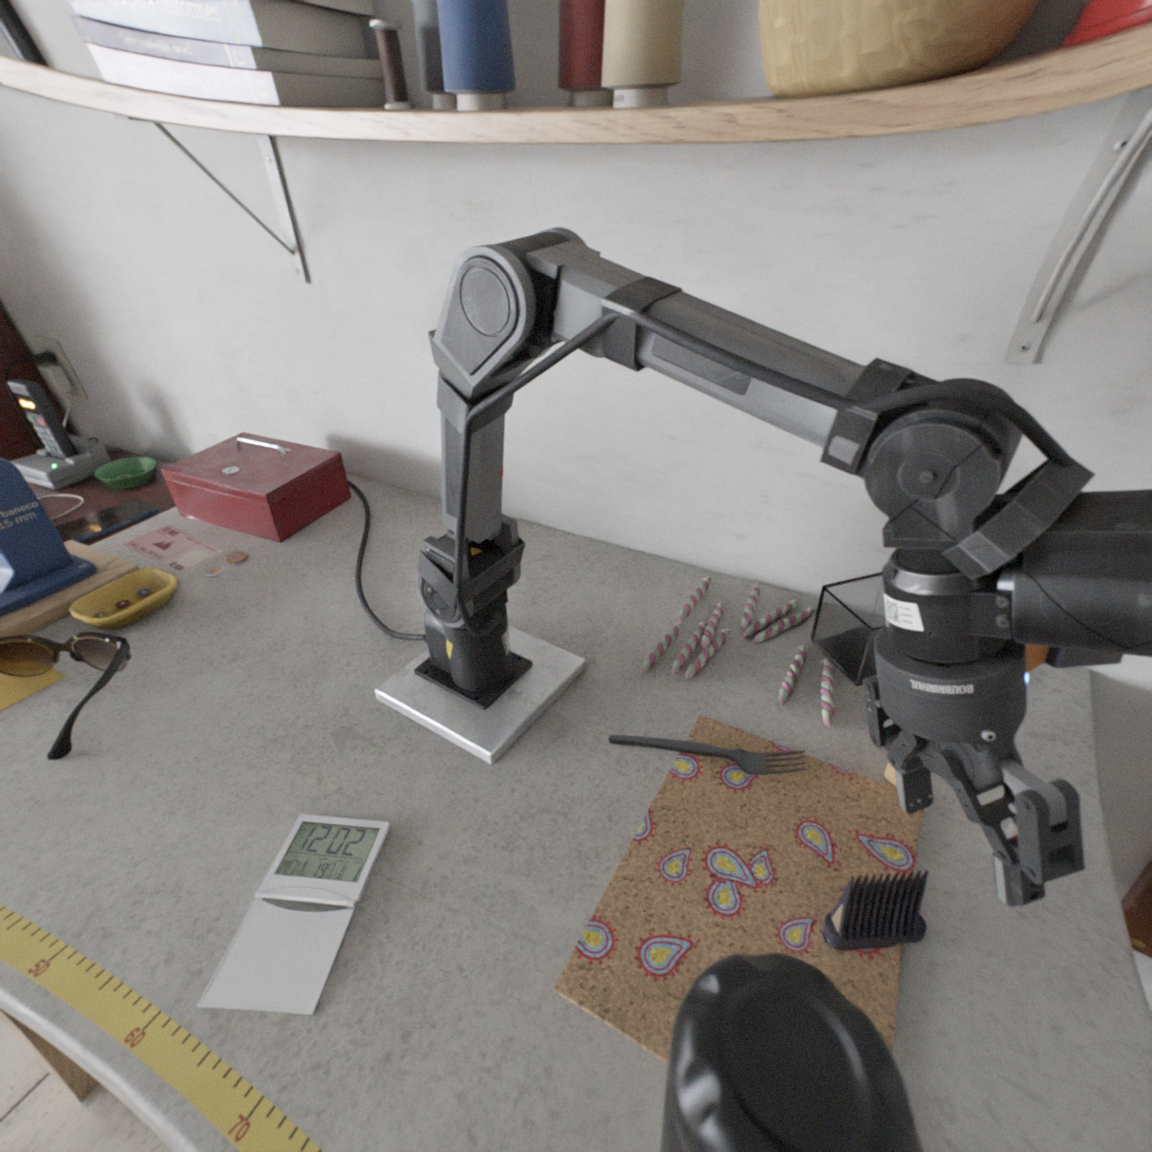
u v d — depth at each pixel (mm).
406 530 1010
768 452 787
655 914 524
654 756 650
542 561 932
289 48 679
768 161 648
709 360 386
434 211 845
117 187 1103
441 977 496
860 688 720
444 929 523
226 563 948
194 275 1120
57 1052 1117
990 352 638
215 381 1236
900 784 503
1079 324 602
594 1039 462
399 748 667
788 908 526
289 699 727
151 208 1090
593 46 590
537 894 543
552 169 749
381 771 645
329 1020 477
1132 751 766
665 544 924
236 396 1228
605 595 863
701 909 526
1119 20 424
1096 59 394
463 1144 425
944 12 433
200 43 682
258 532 997
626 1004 474
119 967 517
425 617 702
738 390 384
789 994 236
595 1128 428
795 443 767
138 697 738
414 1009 480
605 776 633
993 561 339
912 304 648
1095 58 394
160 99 708
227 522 1017
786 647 774
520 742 668
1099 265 581
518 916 529
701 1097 217
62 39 1008
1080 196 564
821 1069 221
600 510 950
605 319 401
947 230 610
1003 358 632
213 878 565
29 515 846
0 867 590
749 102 486
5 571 855
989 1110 443
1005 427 335
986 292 618
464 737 656
